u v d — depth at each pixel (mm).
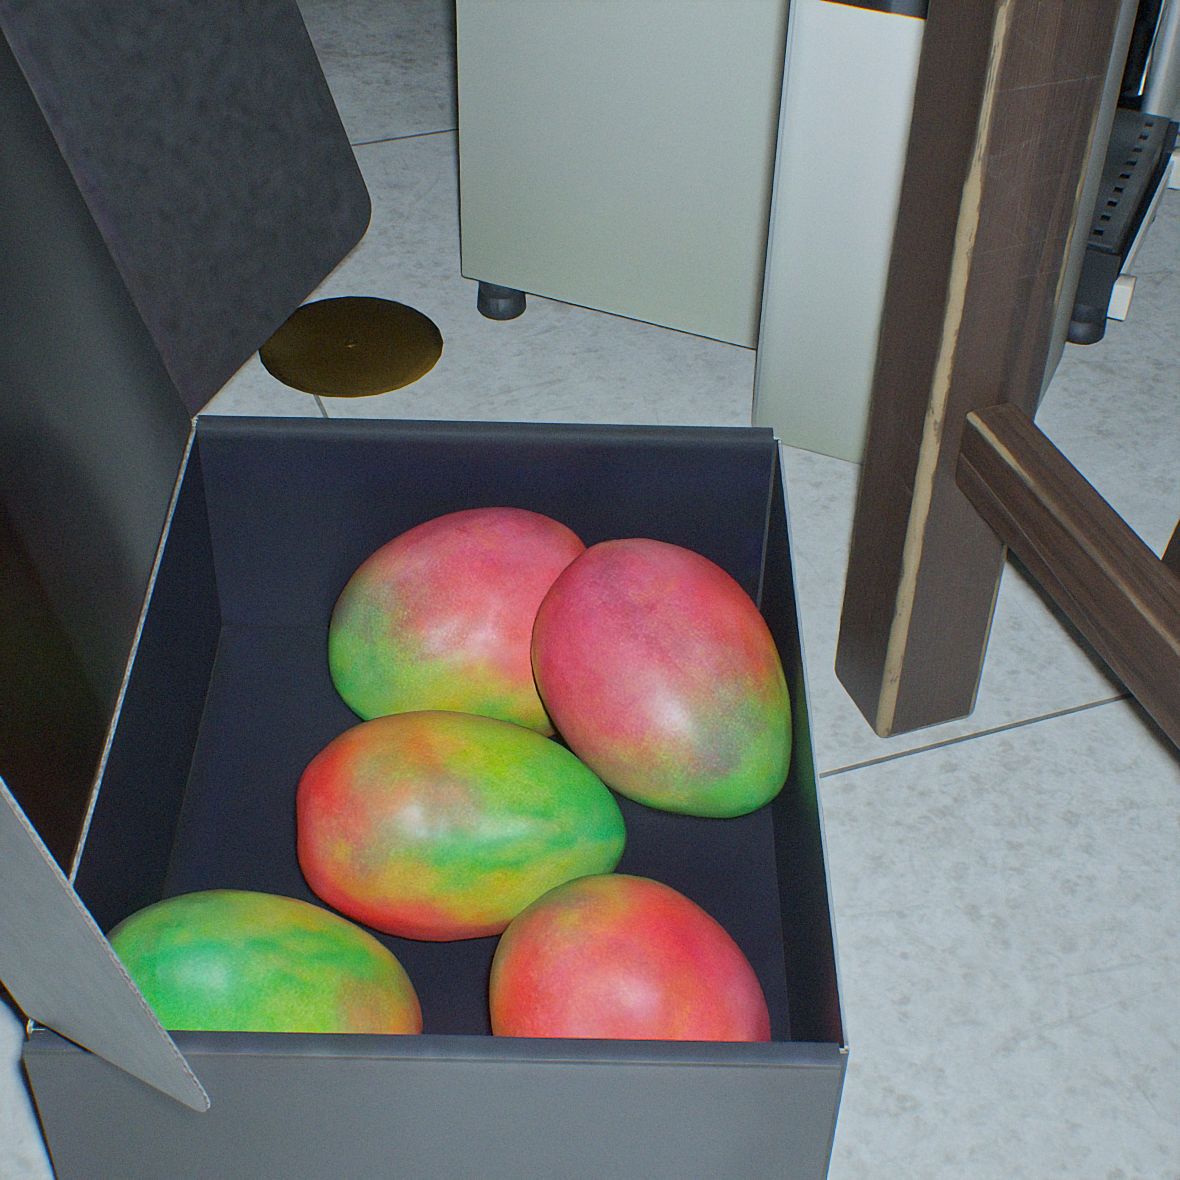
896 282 747
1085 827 824
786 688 748
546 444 836
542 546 814
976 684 855
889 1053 735
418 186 1216
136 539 744
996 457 731
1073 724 870
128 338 775
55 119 739
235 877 790
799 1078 597
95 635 692
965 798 834
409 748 711
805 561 951
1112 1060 735
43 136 731
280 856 799
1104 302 1075
